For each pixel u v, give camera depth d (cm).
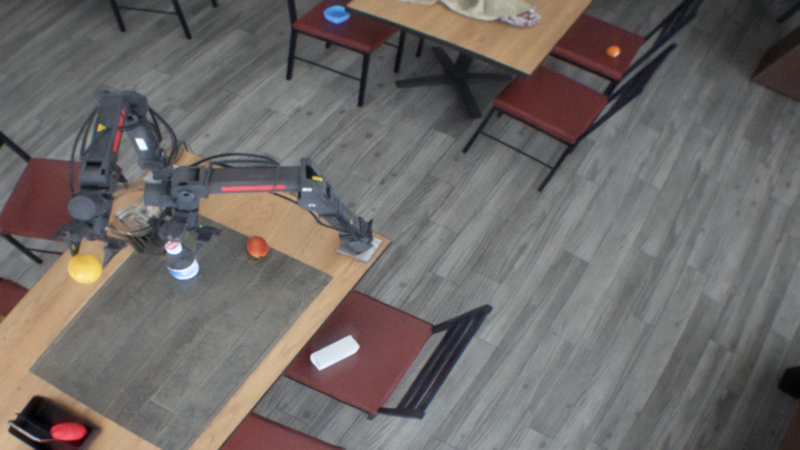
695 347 208.1
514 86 185.1
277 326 132.3
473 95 238.3
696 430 199.4
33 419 120.5
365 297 163.5
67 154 229.1
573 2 163.7
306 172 100.7
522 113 182.6
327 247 137.5
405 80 235.8
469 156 229.0
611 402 202.4
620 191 226.1
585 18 196.7
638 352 207.4
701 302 213.1
